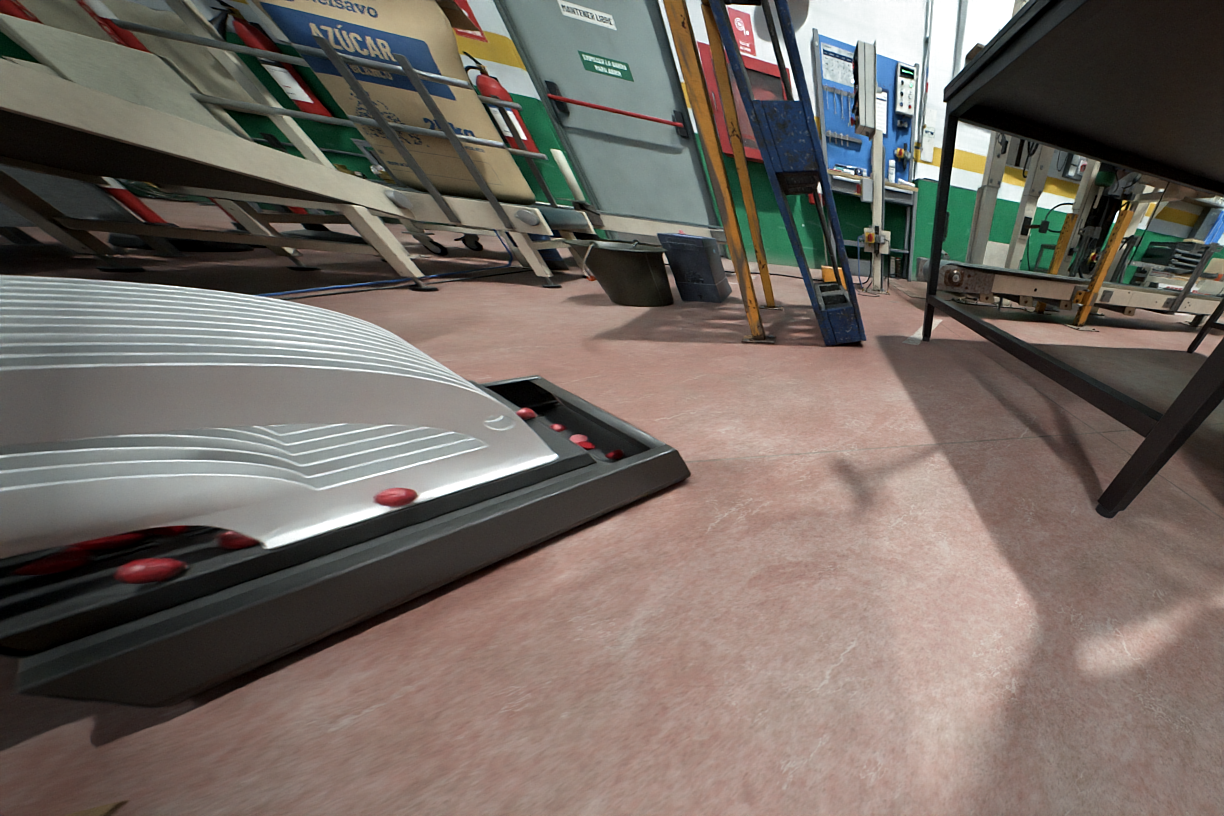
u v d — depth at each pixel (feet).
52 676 0.655
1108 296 7.519
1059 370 2.059
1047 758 0.922
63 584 0.733
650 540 1.362
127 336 0.754
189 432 0.892
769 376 2.971
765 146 2.654
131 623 0.744
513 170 4.219
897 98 9.000
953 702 1.008
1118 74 2.332
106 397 0.652
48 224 2.886
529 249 4.370
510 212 4.100
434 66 3.502
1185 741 0.997
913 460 2.108
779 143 2.669
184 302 0.977
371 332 1.243
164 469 0.764
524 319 3.445
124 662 0.703
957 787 0.850
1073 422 2.943
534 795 0.752
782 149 2.698
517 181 4.269
